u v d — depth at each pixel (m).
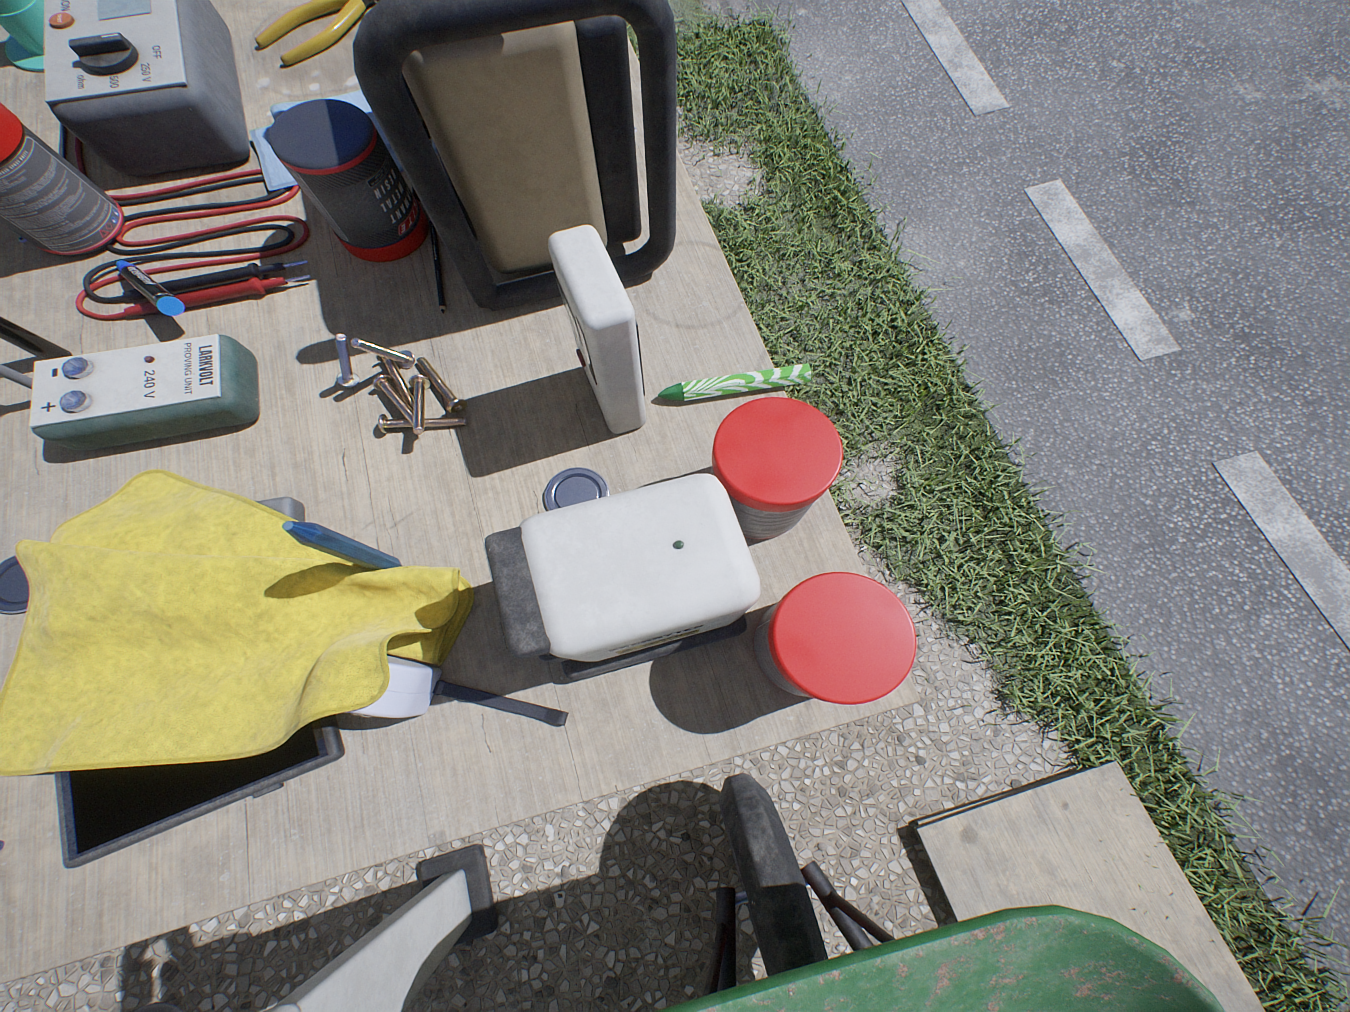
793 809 1.074
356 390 0.460
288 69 0.576
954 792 1.084
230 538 0.395
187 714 0.367
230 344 0.434
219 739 0.362
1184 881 1.009
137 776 0.358
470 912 0.993
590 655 0.305
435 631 0.391
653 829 1.063
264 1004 0.982
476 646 0.395
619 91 0.361
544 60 0.324
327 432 0.448
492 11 0.281
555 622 0.279
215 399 0.415
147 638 0.389
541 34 0.314
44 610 0.383
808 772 1.095
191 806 0.352
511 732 0.377
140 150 0.503
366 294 0.491
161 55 0.479
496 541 0.294
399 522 0.424
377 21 0.277
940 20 1.745
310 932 1.013
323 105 0.429
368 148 0.420
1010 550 1.237
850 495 1.278
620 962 0.998
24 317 0.481
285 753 0.362
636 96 0.567
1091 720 1.123
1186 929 0.987
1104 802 1.047
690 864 1.045
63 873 0.353
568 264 0.317
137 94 0.471
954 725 1.122
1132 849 1.023
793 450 0.339
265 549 0.393
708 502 0.298
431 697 0.378
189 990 0.989
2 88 0.564
